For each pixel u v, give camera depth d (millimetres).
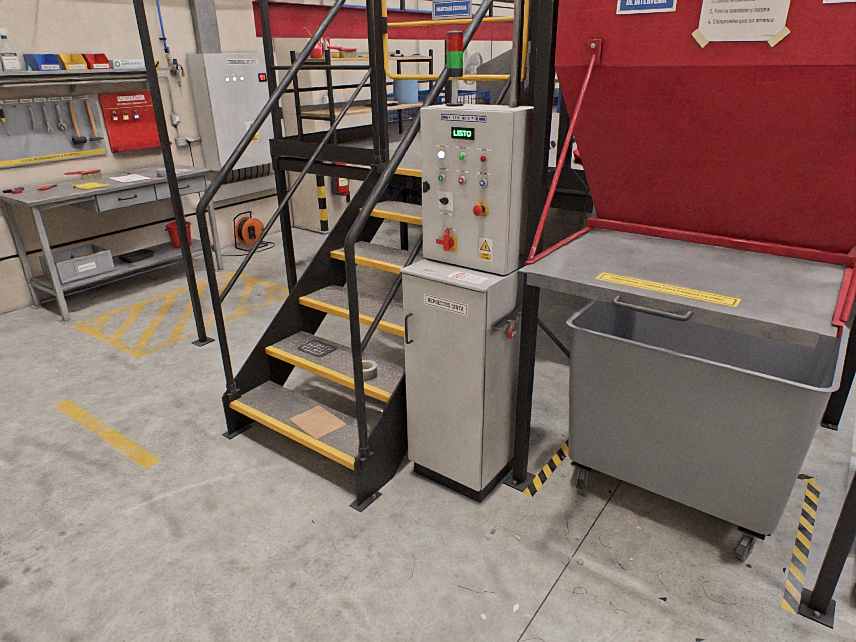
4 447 2928
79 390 3423
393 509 2485
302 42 5613
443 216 2246
